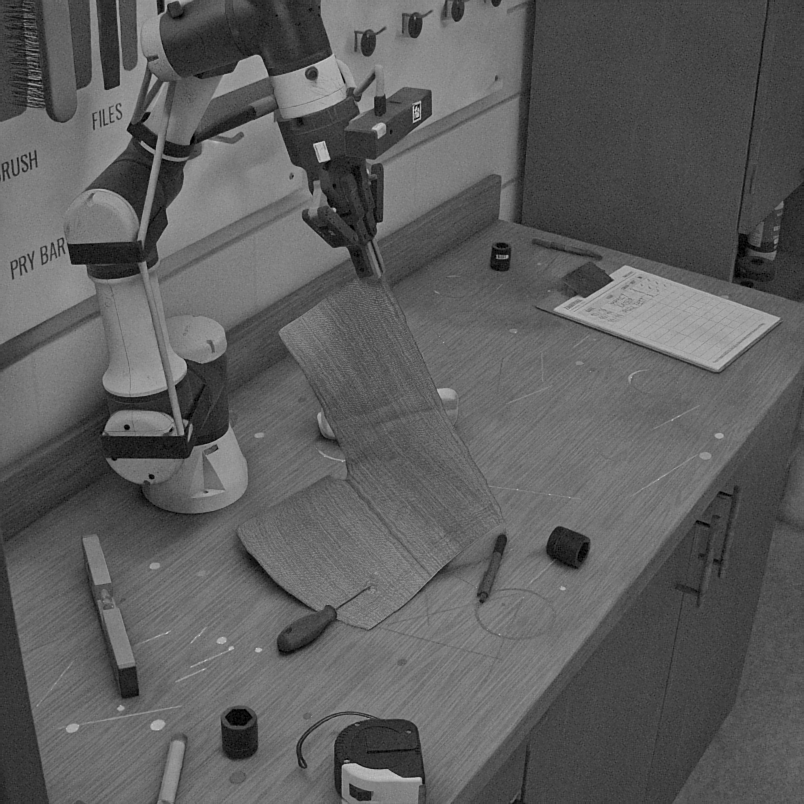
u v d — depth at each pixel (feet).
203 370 4.948
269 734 4.197
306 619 4.557
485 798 4.659
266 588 4.831
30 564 4.896
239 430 5.742
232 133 5.457
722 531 6.529
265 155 5.696
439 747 4.171
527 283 7.064
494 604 4.791
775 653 9.167
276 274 6.155
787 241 9.405
